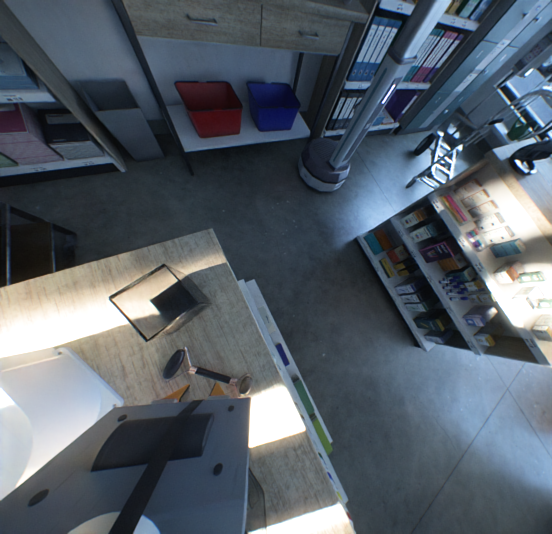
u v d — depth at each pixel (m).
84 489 0.088
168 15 0.645
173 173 1.310
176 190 1.281
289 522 0.233
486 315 1.050
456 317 1.112
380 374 1.315
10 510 0.079
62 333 0.224
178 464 0.103
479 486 1.284
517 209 0.879
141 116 1.026
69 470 0.097
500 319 1.126
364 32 1.080
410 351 1.440
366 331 1.382
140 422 0.119
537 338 0.864
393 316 1.489
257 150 1.585
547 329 0.829
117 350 0.234
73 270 0.245
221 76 1.211
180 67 1.084
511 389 1.618
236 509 0.086
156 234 1.162
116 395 0.220
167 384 0.238
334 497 0.254
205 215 1.288
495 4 1.283
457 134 2.700
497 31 1.407
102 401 0.213
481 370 1.585
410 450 1.221
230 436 0.125
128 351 0.237
